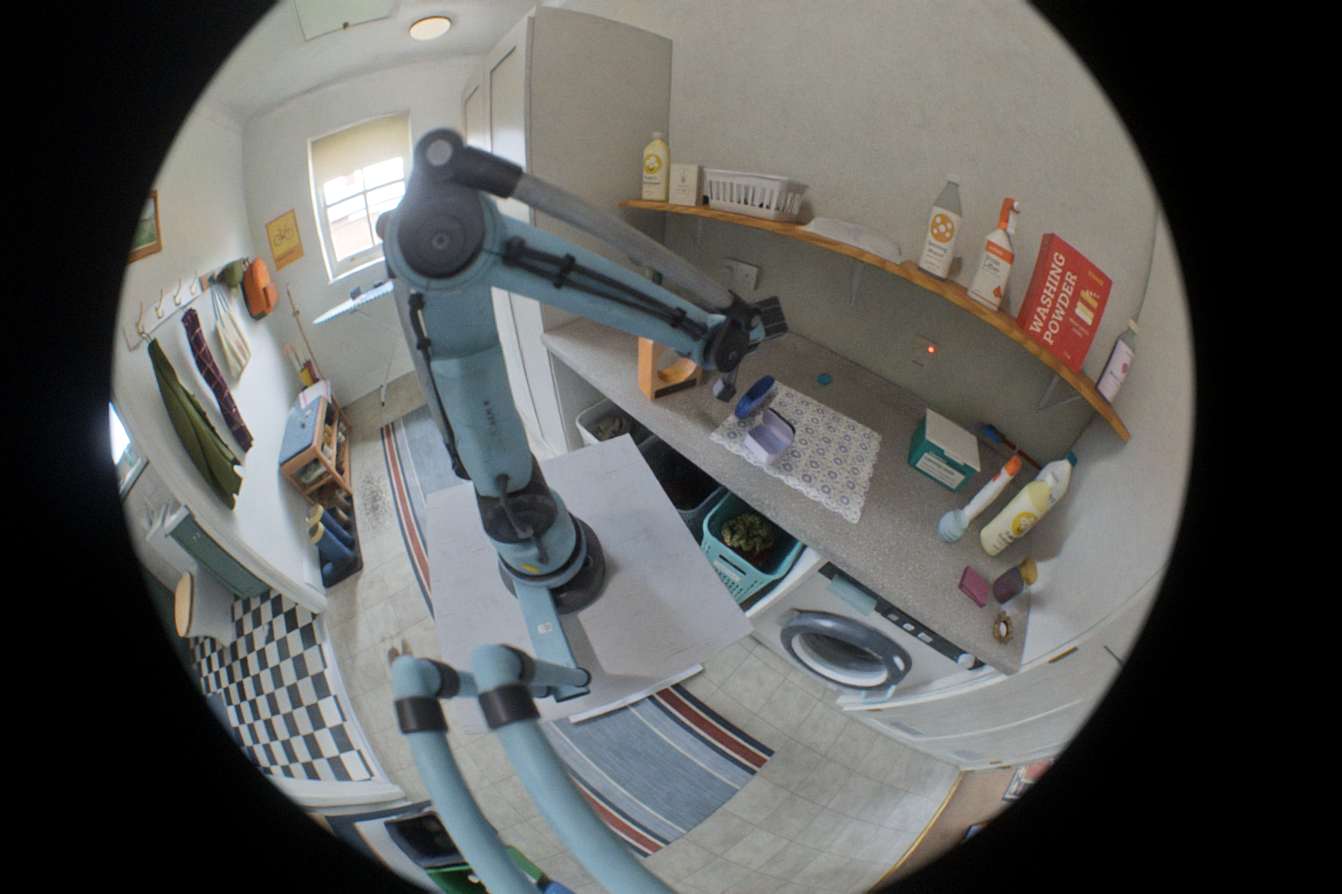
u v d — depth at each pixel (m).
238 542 0.342
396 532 1.233
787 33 0.449
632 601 0.390
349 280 1.631
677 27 0.630
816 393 0.837
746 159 0.821
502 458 0.224
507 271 0.162
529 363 1.372
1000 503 0.472
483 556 0.420
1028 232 0.298
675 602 0.390
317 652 0.528
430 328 0.178
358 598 0.876
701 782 0.509
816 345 0.946
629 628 0.357
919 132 0.407
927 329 0.653
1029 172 0.213
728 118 0.773
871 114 0.473
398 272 0.121
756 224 0.675
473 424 0.199
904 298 0.674
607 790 0.475
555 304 0.201
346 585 0.899
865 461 0.631
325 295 1.506
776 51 0.516
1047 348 0.278
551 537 0.302
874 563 0.436
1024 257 0.337
